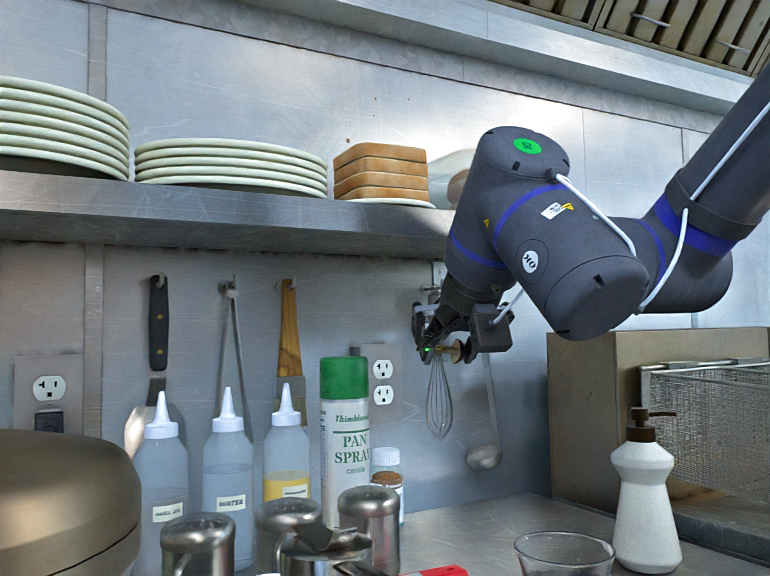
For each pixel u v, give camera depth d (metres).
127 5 0.872
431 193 1.100
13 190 0.574
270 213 0.691
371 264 1.032
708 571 0.704
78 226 0.695
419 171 0.882
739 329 1.120
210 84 0.924
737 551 0.798
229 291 0.873
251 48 0.958
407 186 0.867
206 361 0.892
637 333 0.991
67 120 0.623
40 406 0.749
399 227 0.770
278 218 0.695
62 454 0.306
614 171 1.330
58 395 0.758
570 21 1.176
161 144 0.714
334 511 0.799
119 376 0.836
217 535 0.601
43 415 0.727
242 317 0.922
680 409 0.980
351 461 0.802
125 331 0.844
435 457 1.065
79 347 0.816
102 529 0.285
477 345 0.734
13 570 0.246
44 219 0.648
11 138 0.584
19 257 0.790
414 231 0.780
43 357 0.755
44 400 0.752
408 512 1.032
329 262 0.996
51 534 0.260
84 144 0.632
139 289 0.856
